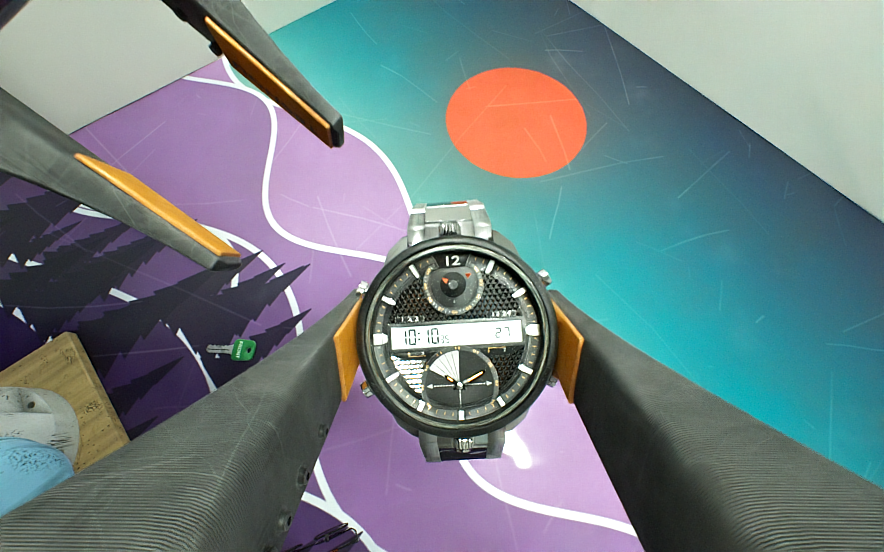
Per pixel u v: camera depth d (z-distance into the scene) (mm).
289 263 419
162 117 491
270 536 50
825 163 455
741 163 476
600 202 453
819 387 378
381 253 425
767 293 413
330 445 353
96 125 485
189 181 456
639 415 56
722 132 493
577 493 341
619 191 459
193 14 77
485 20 565
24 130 66
